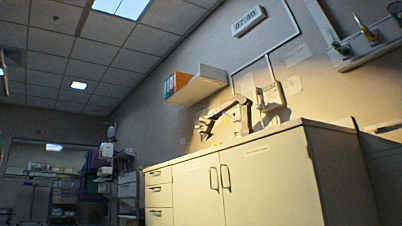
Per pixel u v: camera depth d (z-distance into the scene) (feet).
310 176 2.802
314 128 3.190
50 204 13.355
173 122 9.623
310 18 5.147
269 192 3.245
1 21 8.452
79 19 8.891
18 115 16.100
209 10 8.954
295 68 5.273
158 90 11.716
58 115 17.682
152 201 6.163
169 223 5.222
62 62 11.741
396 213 3.021
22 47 10.227
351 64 4.002
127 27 9.663
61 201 13.766
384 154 3.406
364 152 3.678
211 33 8.743
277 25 5.999
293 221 2.811
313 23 5.057
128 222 7.906
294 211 2.843
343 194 2.904
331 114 4.341
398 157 3.223
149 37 10.394
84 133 18.153
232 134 6.569
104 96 15.838
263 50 6.261
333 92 4.394
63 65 12.011
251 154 3.707
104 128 19.177
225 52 7.714
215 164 4.378
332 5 4.697
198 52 9.232
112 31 9.828
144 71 13.153
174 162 5.556
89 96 15.739
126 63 12.283
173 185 5.446
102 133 18.907
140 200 10.711
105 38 10.237
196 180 4.749
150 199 6.286
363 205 3.056
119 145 15.243
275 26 6.054
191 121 8.499
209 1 8.513
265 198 3.273
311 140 3.027
